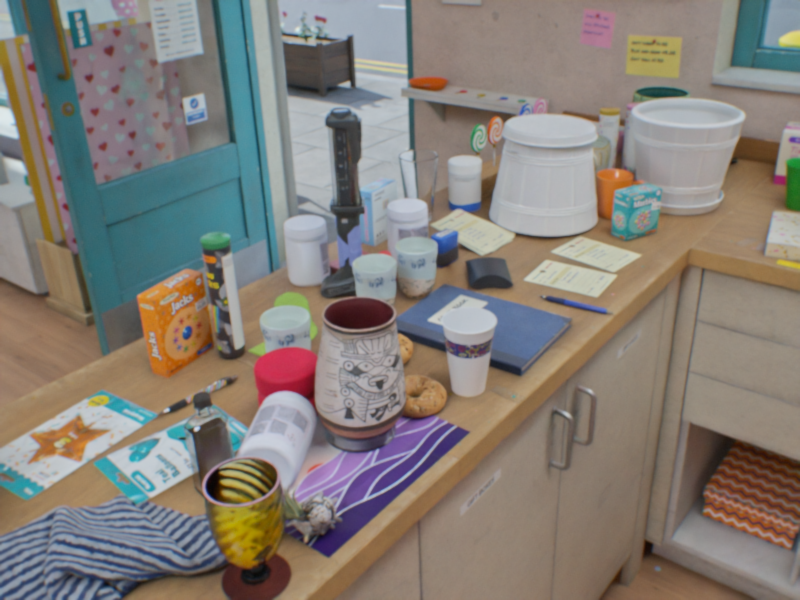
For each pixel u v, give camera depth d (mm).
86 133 2833
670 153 1776
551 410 1359
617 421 1654
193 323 1329
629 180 1797
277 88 3676
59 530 929
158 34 2966
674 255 1654
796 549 2011
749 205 1882
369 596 1038
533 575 1499
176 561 902
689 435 1919
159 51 2988
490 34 2537
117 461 1103
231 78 3260
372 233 1732
